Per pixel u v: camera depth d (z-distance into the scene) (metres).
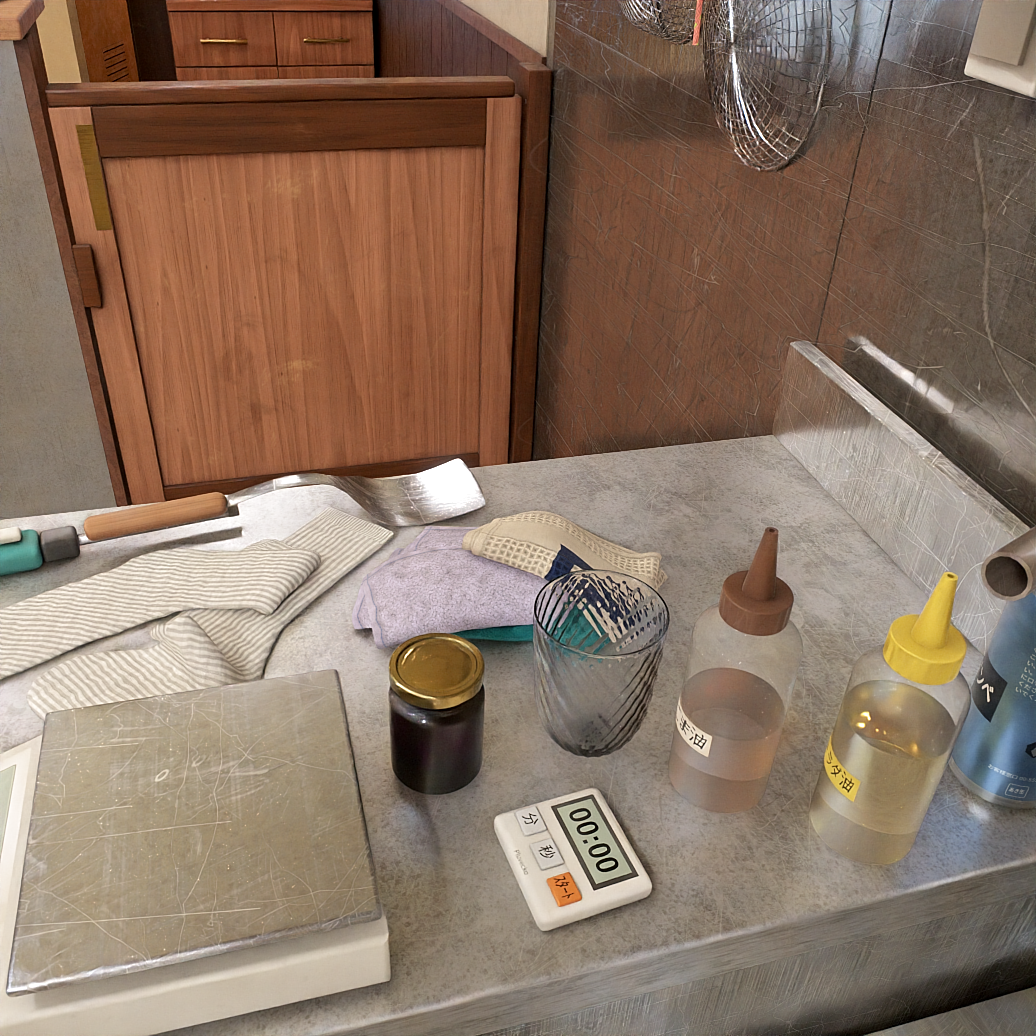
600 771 0.628
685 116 1.179
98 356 1.713
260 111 1.544
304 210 1.655
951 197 0.761
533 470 0.920
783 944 0.558
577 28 1.487
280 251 1.682
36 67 1.448
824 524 0.866
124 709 0.570
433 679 0.570
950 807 0.615
